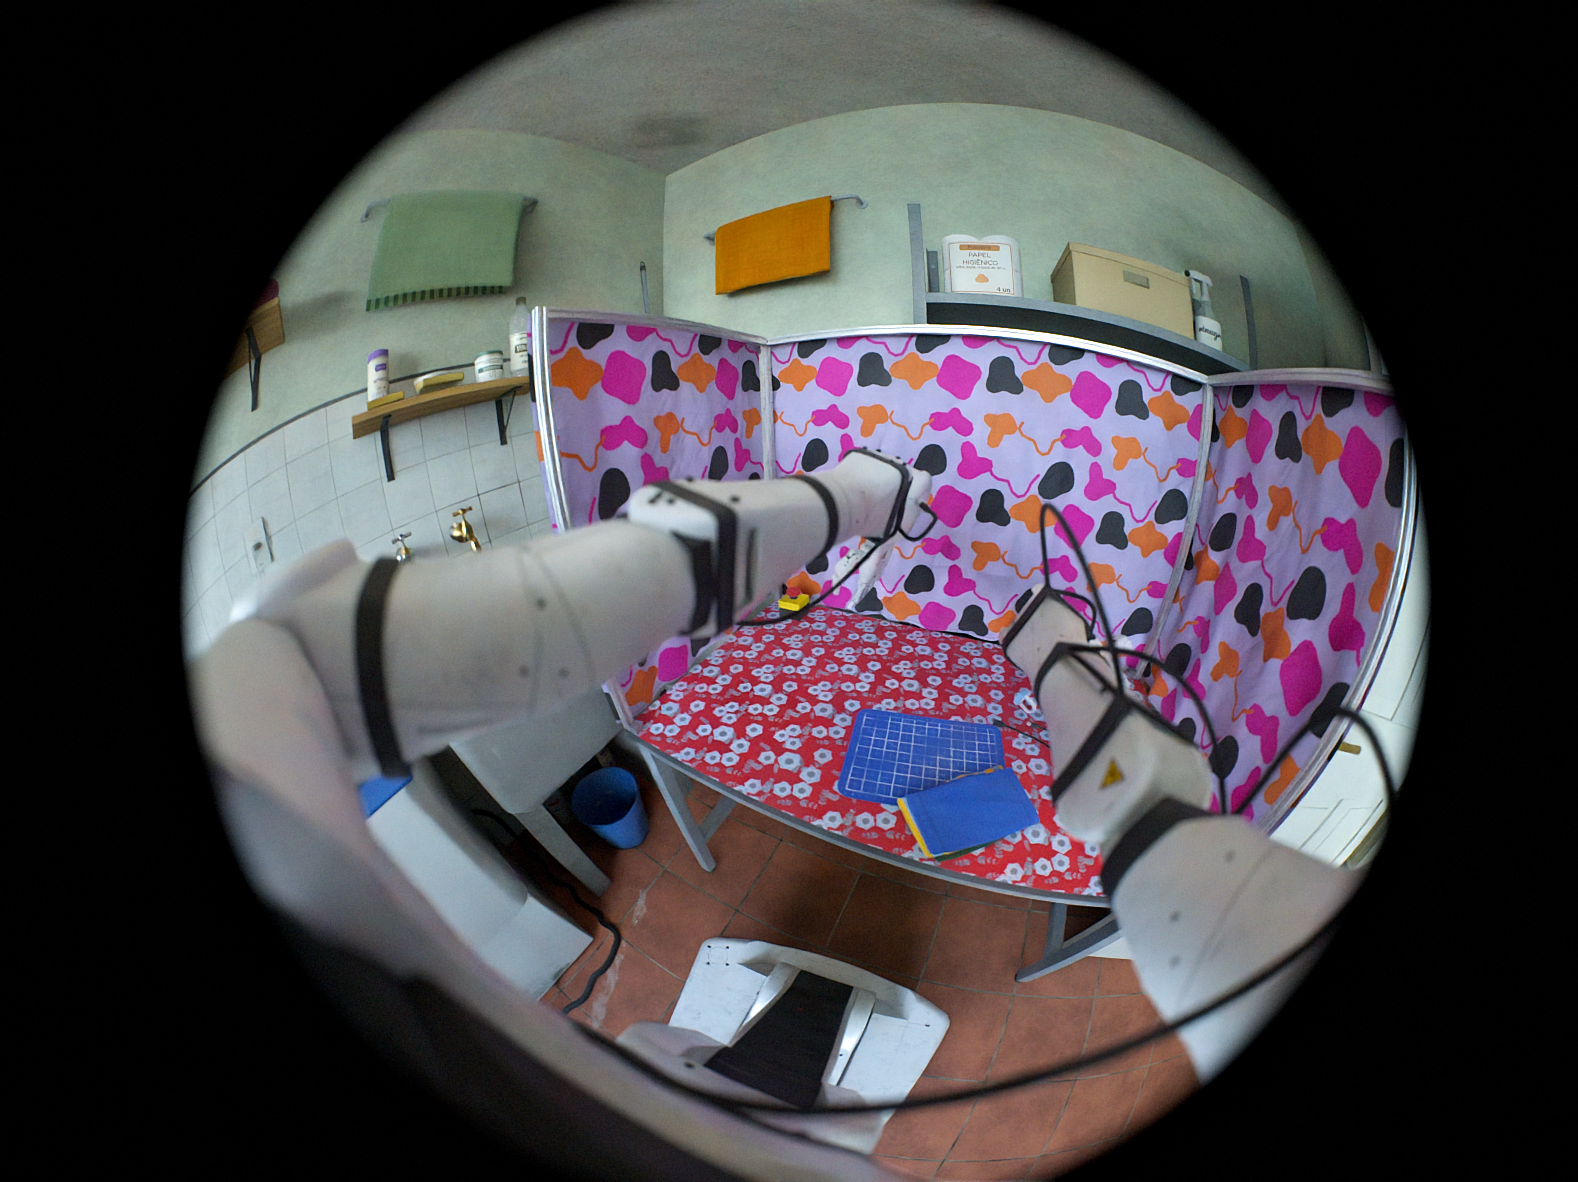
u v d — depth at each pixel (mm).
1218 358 380
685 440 748
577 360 459
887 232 827
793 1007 355
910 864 468
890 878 1007
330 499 387
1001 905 852
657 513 210
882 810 541
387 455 499
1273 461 258
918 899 928
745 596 287
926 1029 377
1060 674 288
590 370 494
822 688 820
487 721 132
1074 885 362
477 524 852
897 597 1033
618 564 177
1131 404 551
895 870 1032
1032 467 739
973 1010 560
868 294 965
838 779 603
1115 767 161
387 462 529
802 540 302
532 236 624
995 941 747
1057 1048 349
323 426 303
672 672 842
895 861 498
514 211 465
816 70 328
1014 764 591
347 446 398
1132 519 651
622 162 699
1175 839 95
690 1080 72
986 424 741
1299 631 205
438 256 355
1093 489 678
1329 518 133
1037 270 704
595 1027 481
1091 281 487
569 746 732
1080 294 518
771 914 912
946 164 604
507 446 882
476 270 486
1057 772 221
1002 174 552
